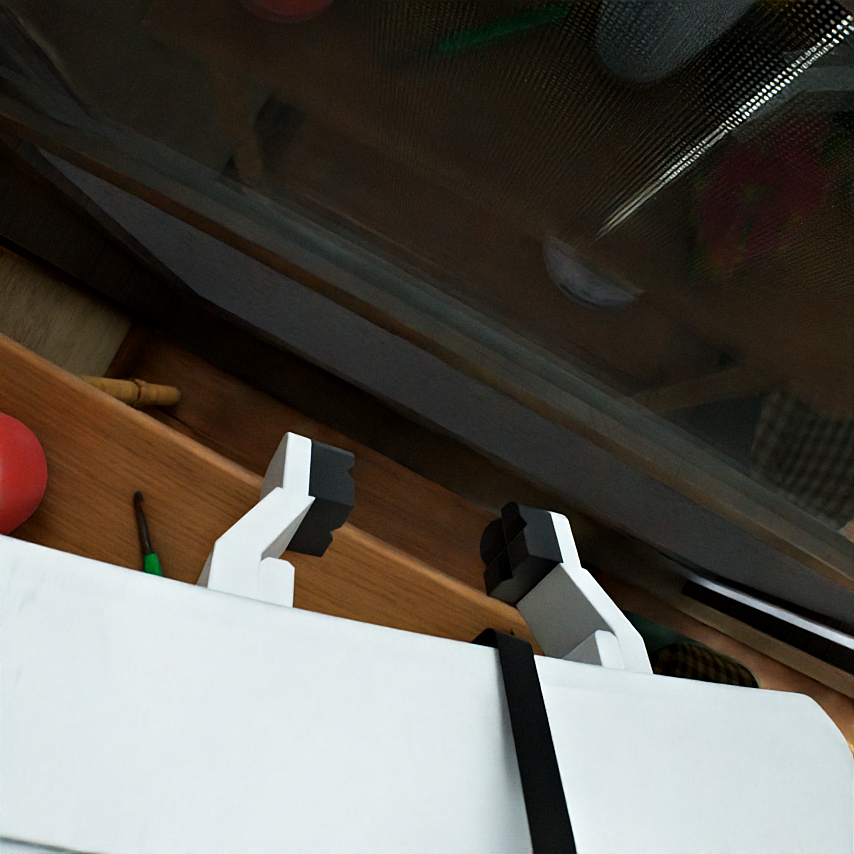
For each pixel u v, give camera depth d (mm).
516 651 111
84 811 65
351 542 439
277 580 109
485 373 317
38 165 405
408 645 103
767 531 326
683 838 100
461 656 106
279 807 76
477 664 107
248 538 112
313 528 134
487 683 104
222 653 87
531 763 91
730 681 851
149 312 842
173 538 428
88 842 63
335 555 438
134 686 78
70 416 422
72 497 421
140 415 431
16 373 418
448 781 89
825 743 134
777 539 333
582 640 145
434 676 101
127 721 75
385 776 86
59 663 75
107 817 66
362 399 955
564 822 84
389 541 960
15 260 542
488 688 104
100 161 291
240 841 71
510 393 335
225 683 84
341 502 130
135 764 72
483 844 85
